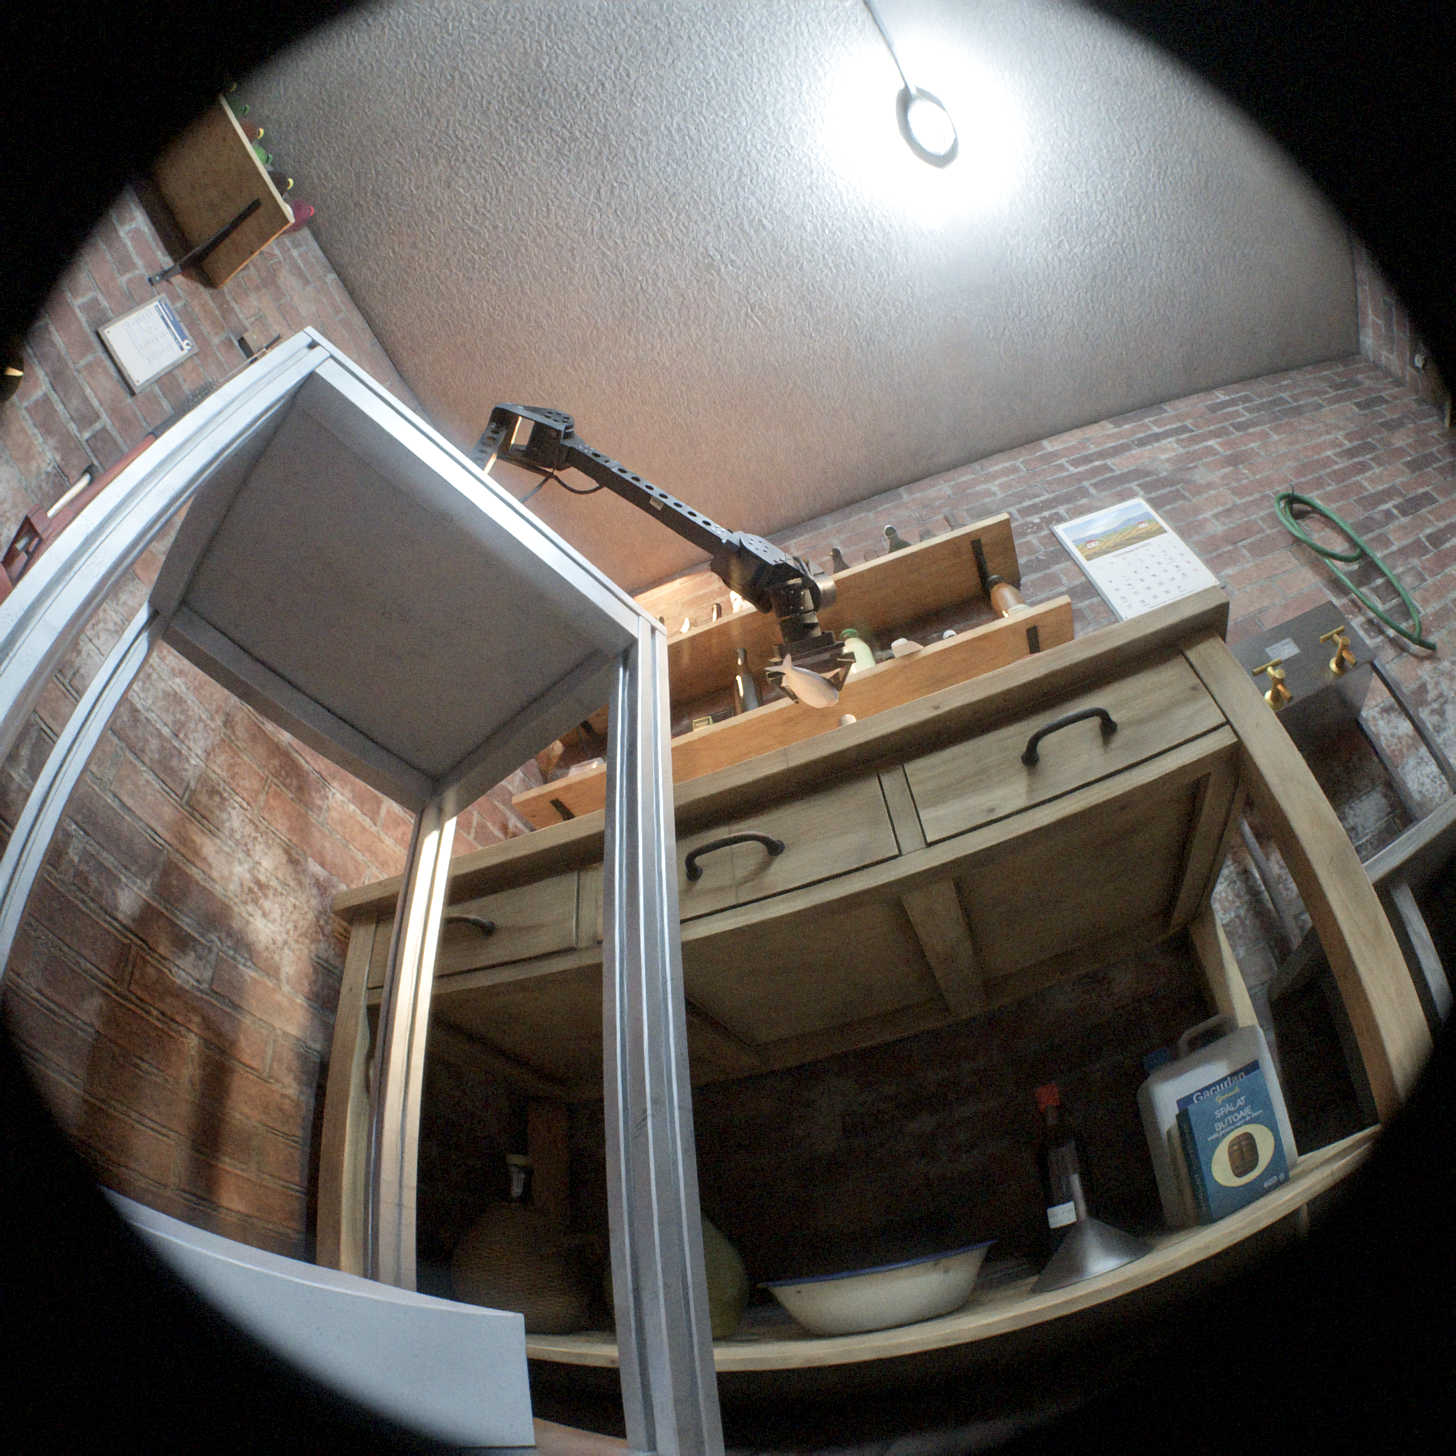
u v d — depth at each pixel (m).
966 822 0.731
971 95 1.304
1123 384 1.947
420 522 0.619
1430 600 1.060
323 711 0.754
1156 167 1.381
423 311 1.672
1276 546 1.413
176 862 0.756
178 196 0.833
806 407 2.008
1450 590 1.031
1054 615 1.371
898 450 2.120
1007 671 0.795
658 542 2.292
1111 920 0.963
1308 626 0.997
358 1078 0.809
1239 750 0.640
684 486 2.163
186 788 0.818
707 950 0.799
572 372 1.872
